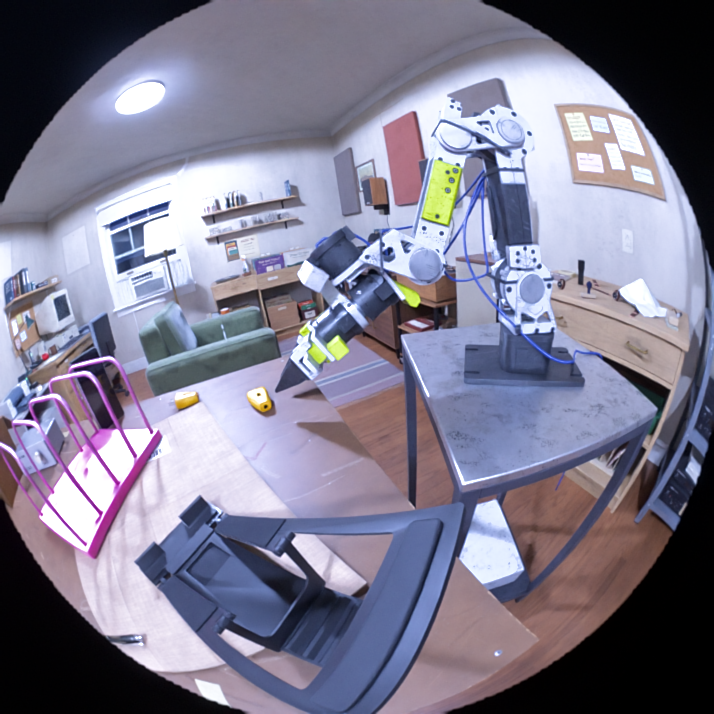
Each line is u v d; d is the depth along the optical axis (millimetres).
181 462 339
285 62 1248
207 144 2523
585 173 880
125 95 807
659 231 597
